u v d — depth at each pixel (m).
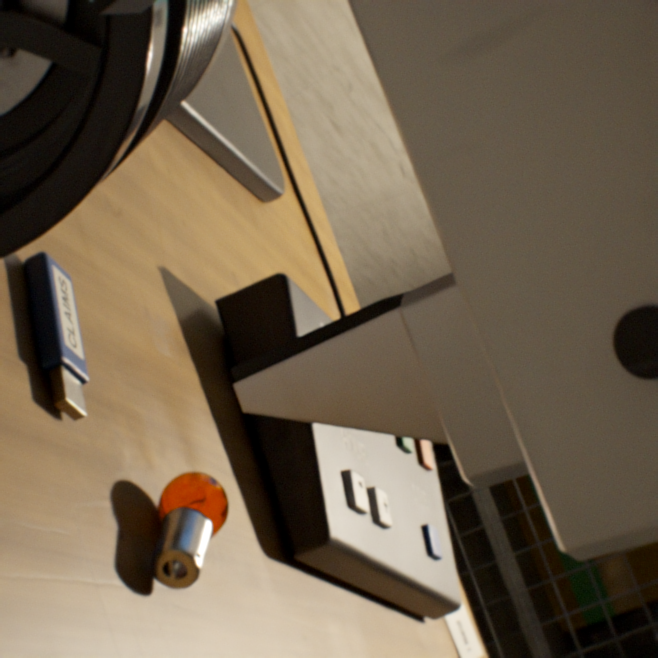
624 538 0.126
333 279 0.957
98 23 0.304
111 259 0.532
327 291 0.937
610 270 0.121
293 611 0.571
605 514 0.126
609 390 0.123
